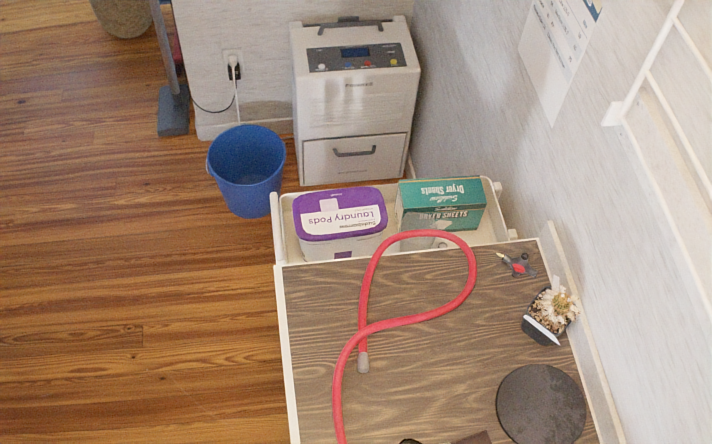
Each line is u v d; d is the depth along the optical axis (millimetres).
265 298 2122
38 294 2086
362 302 1115
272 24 2061
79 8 2919
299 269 1162
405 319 1097
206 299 2110
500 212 1332
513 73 1292
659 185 789
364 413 1021
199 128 2414
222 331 2049
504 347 1093
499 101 1392
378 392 1041
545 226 1183
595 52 947
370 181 2405
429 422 1016
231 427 1878
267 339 2042
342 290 1142
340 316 1114
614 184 937
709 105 691
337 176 2300
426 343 1093
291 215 1385
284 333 1095
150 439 1843
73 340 2003
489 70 1433
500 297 1147
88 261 2167
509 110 1339
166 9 2920
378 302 1132
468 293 1135
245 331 2053
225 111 2374
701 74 698
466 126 1653
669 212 747
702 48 689
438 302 1137
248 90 2301
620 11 858
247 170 2374
